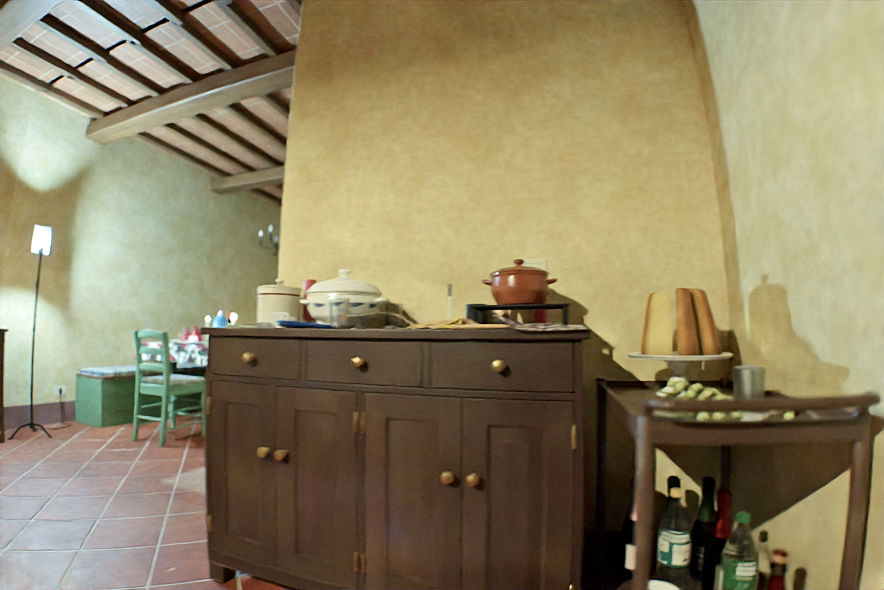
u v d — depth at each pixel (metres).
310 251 1.711
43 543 1.206
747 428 0.596
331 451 1.128
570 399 0.951
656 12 1.386
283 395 1.188
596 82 1.430
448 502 1.008
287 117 3.495
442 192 1.562
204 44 2.478
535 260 1.419
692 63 1.330
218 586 1.168
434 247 1.546
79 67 2.601
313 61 1.837
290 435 1.166
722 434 0.607
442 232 1.543
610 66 1.420
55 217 3.050
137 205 3.879
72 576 1.059
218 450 1.242
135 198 3.854
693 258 1.271
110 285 3.580
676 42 1.354
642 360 1.285
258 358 1.230
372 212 1.643
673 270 1.286
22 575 0.983
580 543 0.902
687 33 1.344
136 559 1.248
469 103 1.571
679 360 0.936
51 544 1.215
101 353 3.457
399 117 1.658
